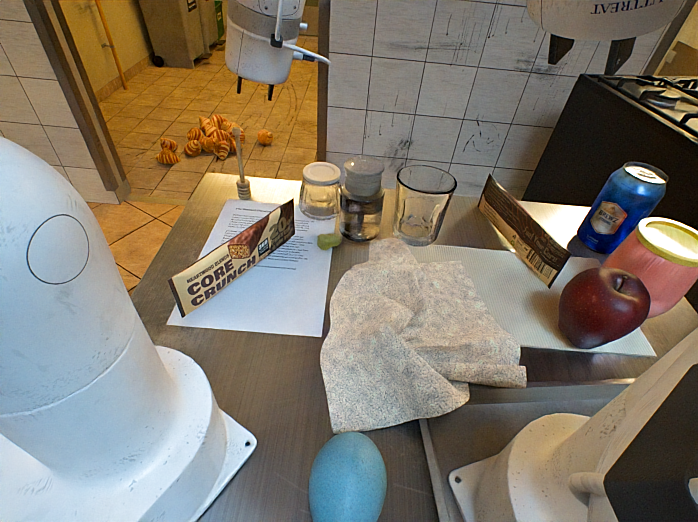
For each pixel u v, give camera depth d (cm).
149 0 300.9
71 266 14.6
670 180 91.3
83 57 256.0
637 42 135.2
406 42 138.1
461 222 58.7
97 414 19.1
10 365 14.5
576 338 41.2
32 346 14.5
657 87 107.3
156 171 218.4
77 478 22.4
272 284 46.5
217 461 29.4
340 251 51.8
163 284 45.2
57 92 155.7
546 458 26.0
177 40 320.7
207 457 27.1
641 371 41.8
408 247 53.1
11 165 12.8
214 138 233.8
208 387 28.4
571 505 22.0
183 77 322.5
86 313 16.1
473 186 178.6
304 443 33.5
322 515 26.2
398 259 48.8
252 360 38.9
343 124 160.3
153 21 311.3
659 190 47.9
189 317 42.1
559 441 27.1
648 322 47.0
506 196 54.2
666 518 6.9
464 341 38.4
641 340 44.5
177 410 26.3
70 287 14.8
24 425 17.3
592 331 38.5
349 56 142.0
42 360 15.2
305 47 410.2
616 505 7.7
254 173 225.0
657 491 7.0
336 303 43.2
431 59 141.6
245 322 42.2
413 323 40.1
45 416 17.3
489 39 136.4
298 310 44.0
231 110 283.9
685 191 88.1
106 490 23.1
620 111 103.3
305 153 246.8
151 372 22.2
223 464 31.0
